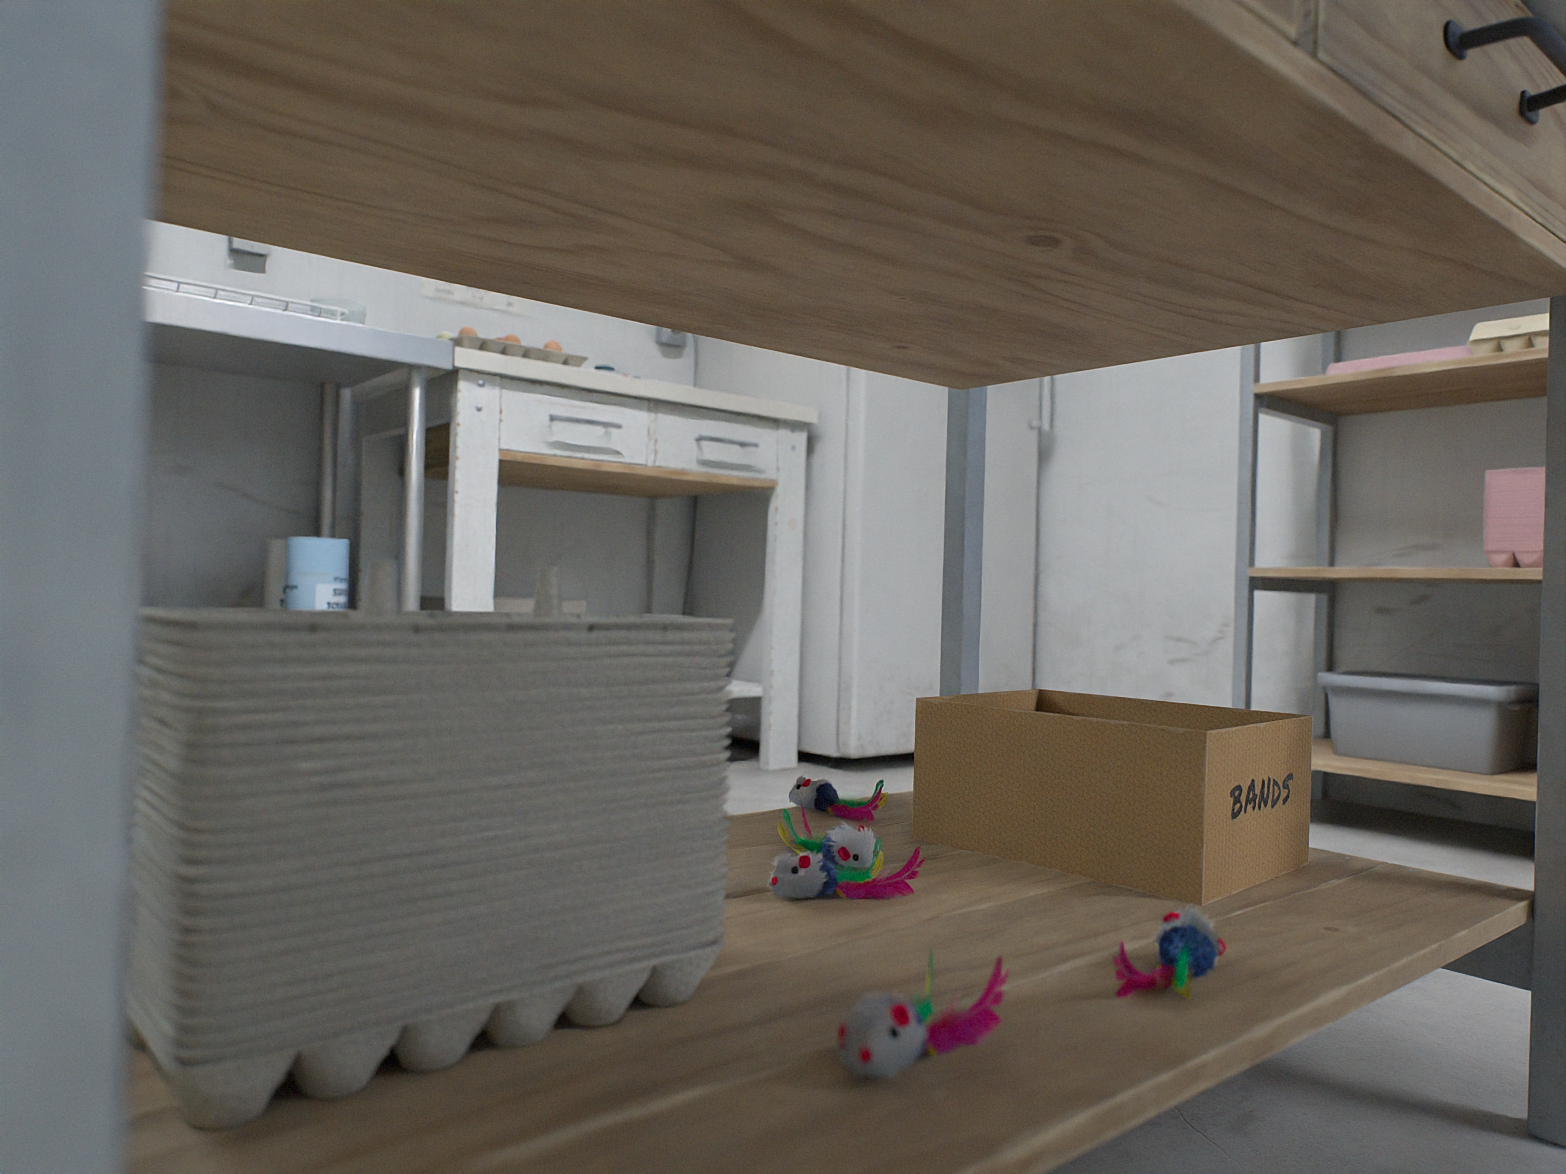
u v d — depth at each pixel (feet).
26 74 0.710
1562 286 2.944
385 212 2.631
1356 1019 3.870
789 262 2.939
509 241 2.828
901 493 9.060
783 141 2.148
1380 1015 3.914
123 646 0.750
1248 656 7.483
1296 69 1.842
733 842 3.459
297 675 1.584
